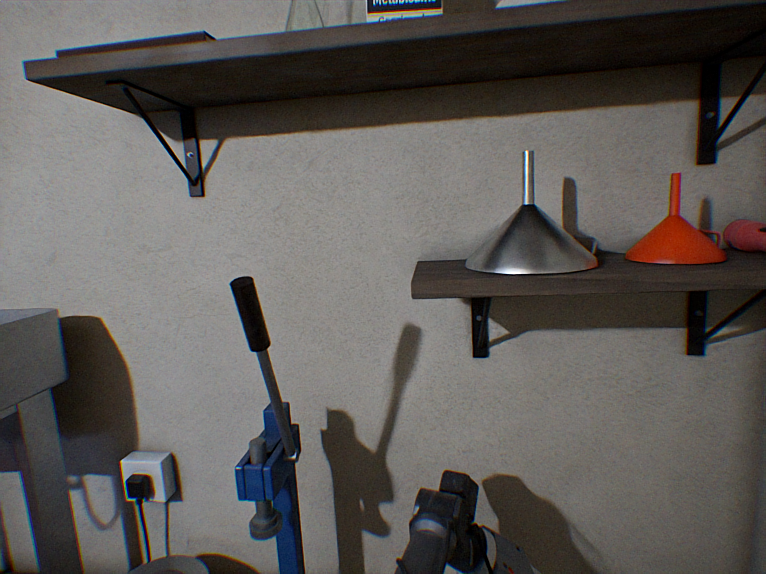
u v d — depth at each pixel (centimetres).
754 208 64.0
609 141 65.0
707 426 69.8
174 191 74.6
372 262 72.3
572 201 67.0
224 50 50.2
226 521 83.9
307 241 73.1
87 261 78.7
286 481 64.8
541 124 65.8
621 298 68.3
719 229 65.0
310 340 75.8
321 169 70.9
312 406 77.8
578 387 71.4
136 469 80.2
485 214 68.9
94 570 89.7
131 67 51.8
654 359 69.2
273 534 57.9
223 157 72.6
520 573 58.2
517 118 66.0
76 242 78.4
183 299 77.6
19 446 67.4
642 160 64.8
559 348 70.8
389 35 47.7
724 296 66.4
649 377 69.7
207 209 74.4
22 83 74.9
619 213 66.4
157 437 82.8
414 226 70.5
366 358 75.1
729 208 64.4
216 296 76.7
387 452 77.4
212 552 85.4
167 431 82.3
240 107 70.9
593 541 75.3
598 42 51.5
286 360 77.0
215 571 86.0
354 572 82.1
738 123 62.5
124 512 86.5
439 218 69.8
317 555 82.6
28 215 78.7
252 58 50.5
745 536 71.9
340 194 71.2
